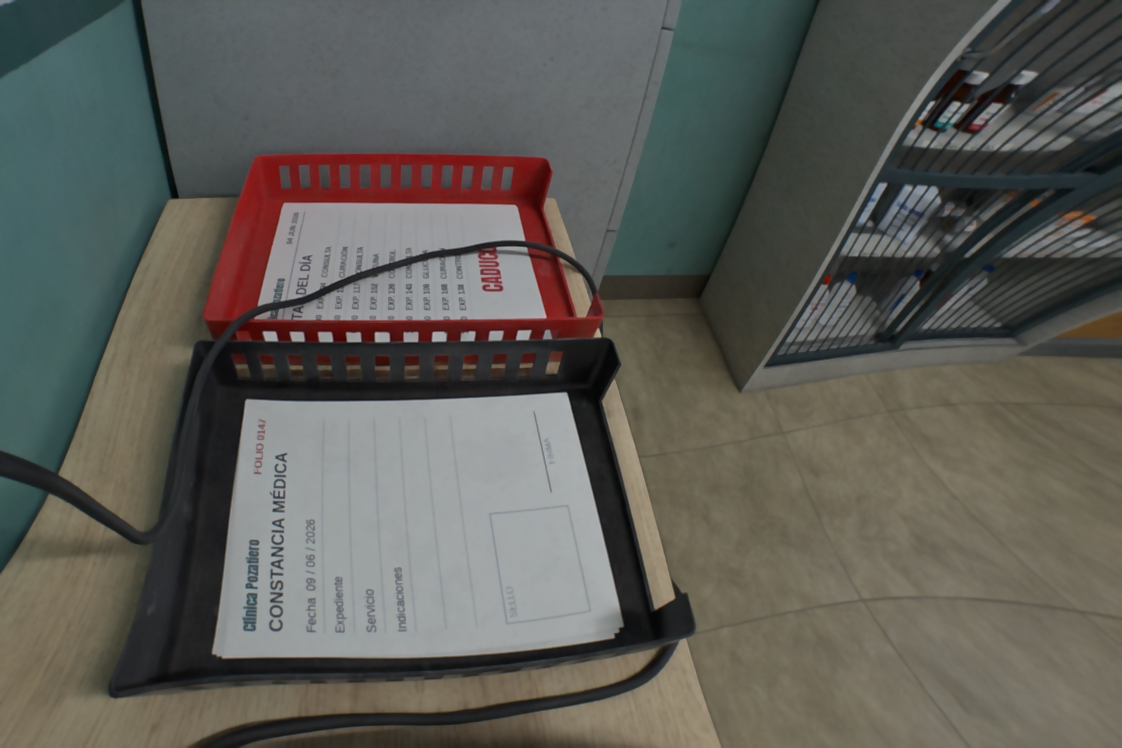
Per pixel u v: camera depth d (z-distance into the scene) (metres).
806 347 1.435
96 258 0.486
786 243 1.242
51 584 0.317
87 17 0.431
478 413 0.467
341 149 0.676
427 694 0.298
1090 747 0.922
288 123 0.642
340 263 0.584
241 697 0.284
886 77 0.877
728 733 0.824
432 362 0.459
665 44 0.619
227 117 0.623
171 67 0.565
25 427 0.359
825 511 1.157
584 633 0.331
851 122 0.981
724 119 1.266
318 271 0.572
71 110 0.421
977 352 1.528
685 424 1.352
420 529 0.385
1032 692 0.952
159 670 0.276
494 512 0.401
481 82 0.635
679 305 1.675
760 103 1.238
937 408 1.424
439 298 0.561
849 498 1.185
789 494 1.195
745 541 1.103
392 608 0.336
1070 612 1.062
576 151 0.713
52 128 0.394
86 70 0.439
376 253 0.601
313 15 0.554
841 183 1.029
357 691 0.295
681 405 1.397
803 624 0.960
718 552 1.084
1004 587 1.069
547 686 0.307
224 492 0.386
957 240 1.304
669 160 1.339
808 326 1.469
